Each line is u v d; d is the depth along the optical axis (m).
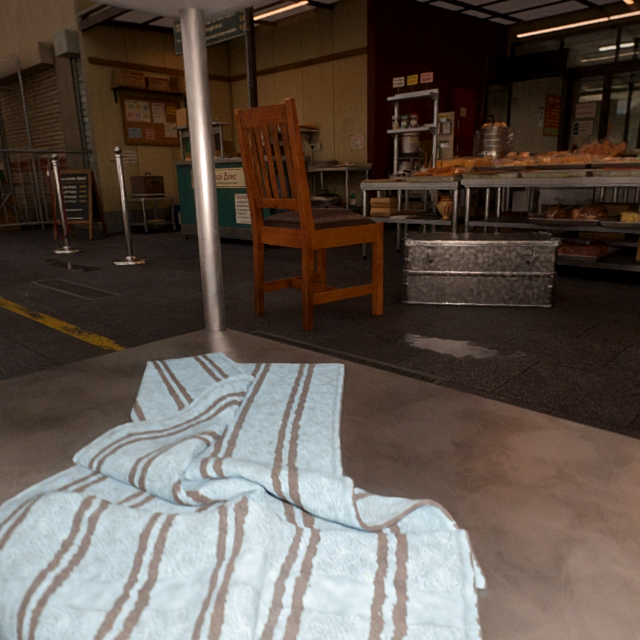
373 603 0.340
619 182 3.214
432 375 1.914
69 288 3.670
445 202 4.090
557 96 12.028
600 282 3.451
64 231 5.529
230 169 5.636
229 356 0.839
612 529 0.414
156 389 0.680
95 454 0.511
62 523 0.413
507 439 0.557
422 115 7.560
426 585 0.350
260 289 2.792
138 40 7.335
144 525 0.399
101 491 0.474
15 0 8.294
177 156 8.039
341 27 6.887
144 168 7.690
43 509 0.423
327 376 0.735
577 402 1.665
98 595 0.354
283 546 0.376
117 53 7.158
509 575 0.369
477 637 0.315
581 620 0.330
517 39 8.837
